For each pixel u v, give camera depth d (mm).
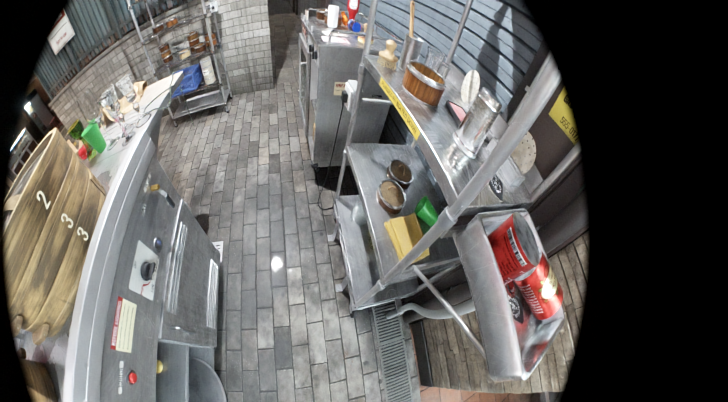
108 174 423
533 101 90
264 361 967
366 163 799
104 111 534
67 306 228
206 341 802
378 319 1058
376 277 953
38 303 155
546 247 218
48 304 179
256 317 1072
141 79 1611
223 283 1154
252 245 1264
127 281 378
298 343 1009
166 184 596
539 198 245
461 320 295
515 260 171
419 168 800
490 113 224
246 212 1374
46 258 171
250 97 2110
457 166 292
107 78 1380
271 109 1960
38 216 150
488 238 218
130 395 306
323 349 992
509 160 285
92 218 303
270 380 925
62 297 213
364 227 1079
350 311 1037
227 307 1091
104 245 299
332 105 993
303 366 956
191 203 1426
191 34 1331
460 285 575
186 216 735
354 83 690
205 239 923
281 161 1591
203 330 790
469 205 252
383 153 833
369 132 1152
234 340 1012
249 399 878
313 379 926
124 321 345
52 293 188
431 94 360
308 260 1216
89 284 246
